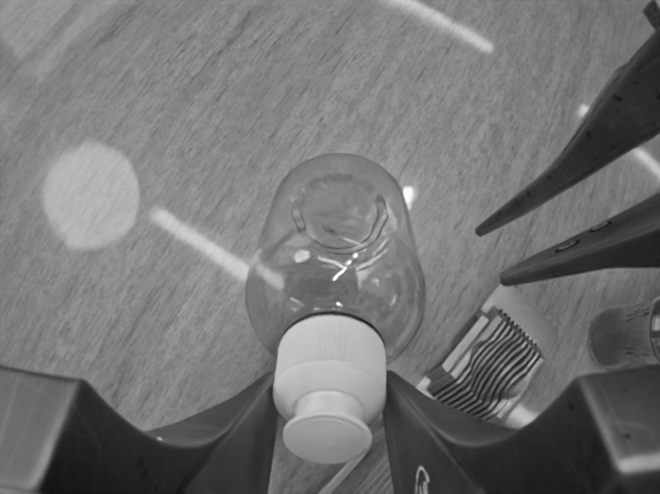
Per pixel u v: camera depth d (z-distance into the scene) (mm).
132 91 332
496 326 281
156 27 347
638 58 71
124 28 346
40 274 296
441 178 328
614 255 93
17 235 301
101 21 348
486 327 282
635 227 89
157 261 304
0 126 321
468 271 313
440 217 321
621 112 80
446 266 313
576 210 329
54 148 318
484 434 72
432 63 351
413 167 329
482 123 341
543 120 346
